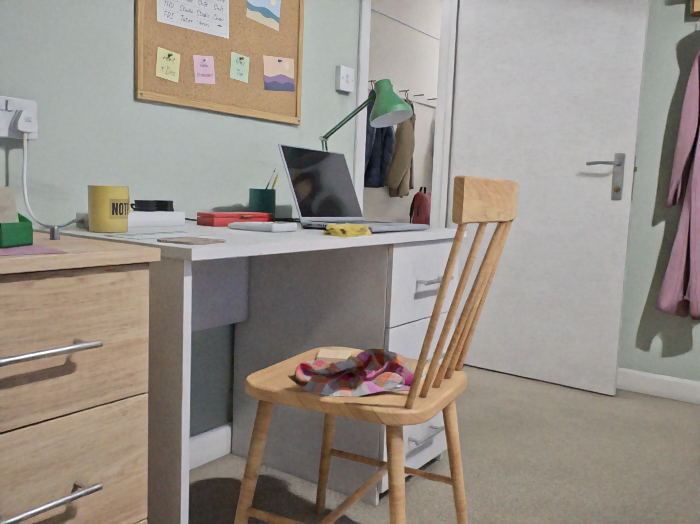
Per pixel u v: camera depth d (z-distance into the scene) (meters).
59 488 0.988
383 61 5.428
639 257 2.873
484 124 3.092
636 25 2.664
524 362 3.046
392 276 1.685
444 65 3.240
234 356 2.033
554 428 2.406
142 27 1.654
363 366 1.363
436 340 1.931
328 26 2.300
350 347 1.774
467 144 3.151
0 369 0.896
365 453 1.769
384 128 5.181
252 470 1.332
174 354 1.158
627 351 2.928
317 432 1.861
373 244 1.567
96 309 1.011
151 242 1.175
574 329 2.895
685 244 2.614
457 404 2.636
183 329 1.141
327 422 1.633
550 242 2.936
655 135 2.804
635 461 2.132
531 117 2.952
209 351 1.976
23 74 1.434
